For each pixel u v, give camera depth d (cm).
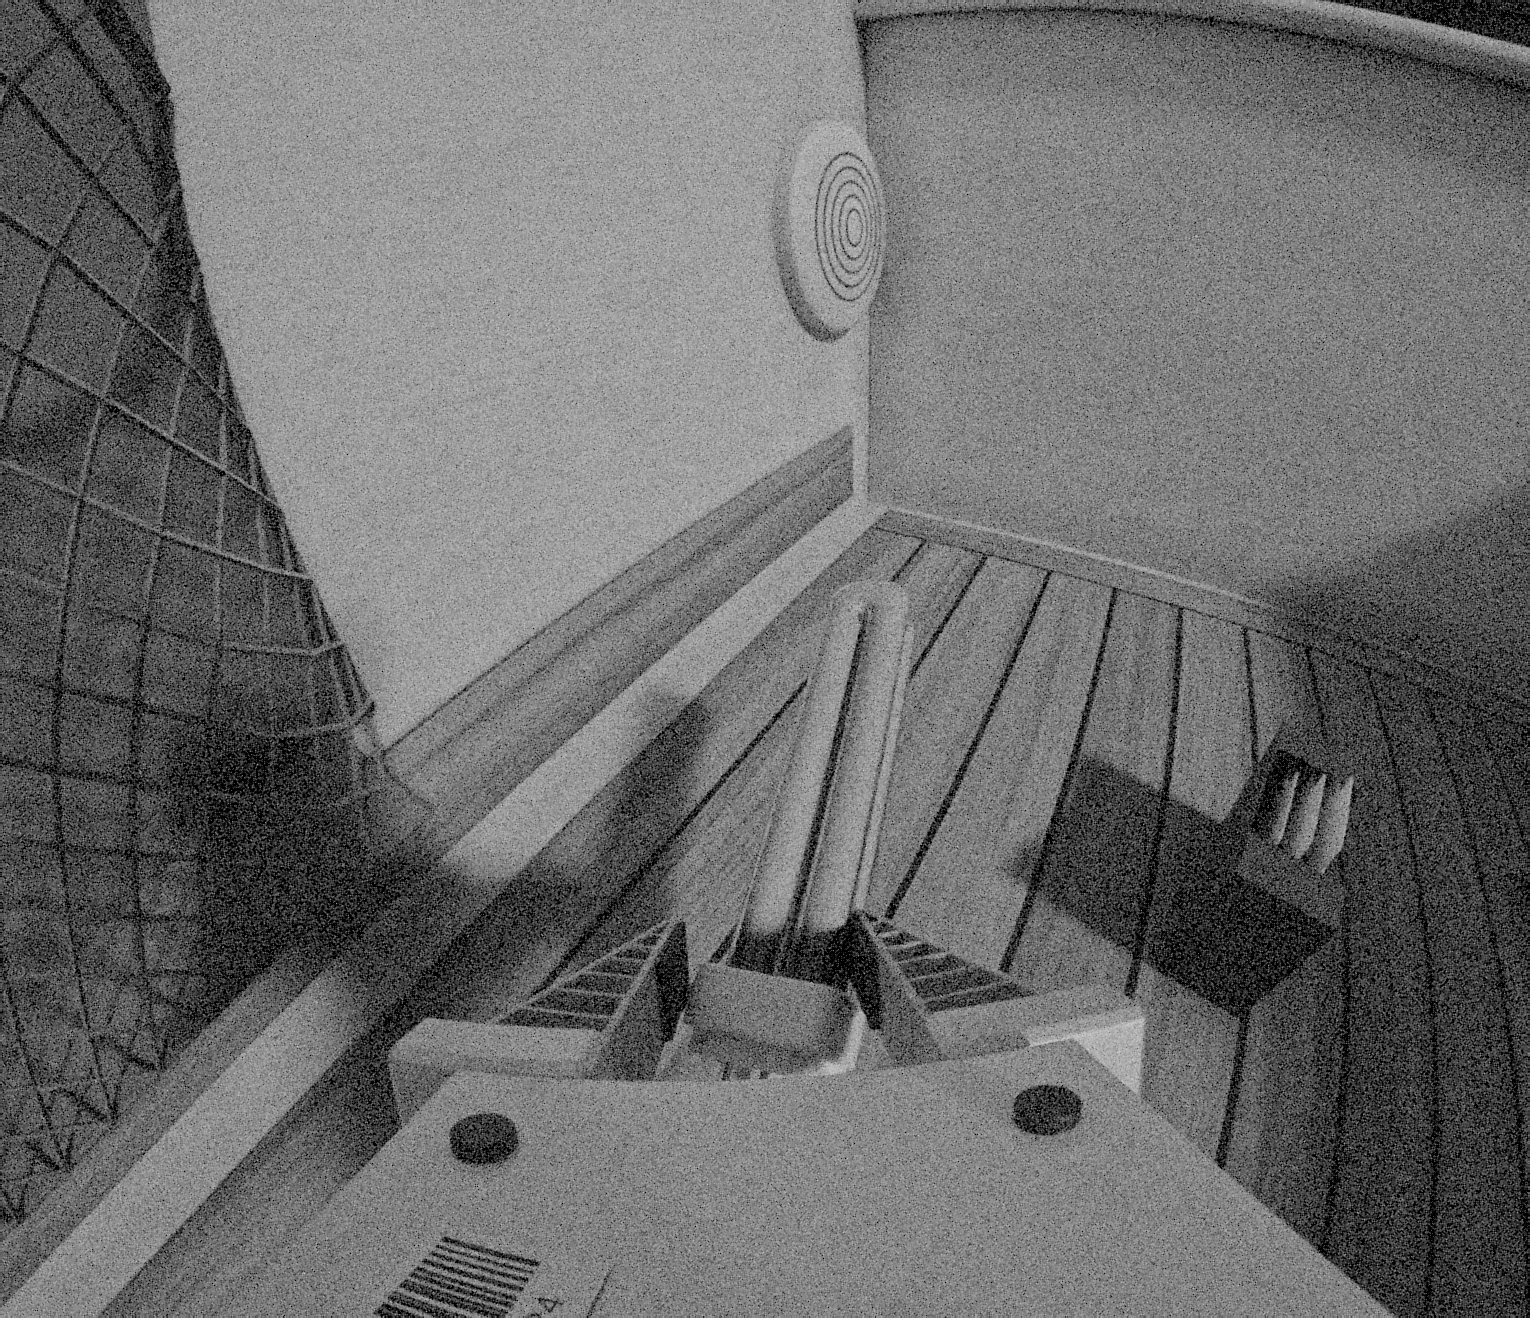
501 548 24.8
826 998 11.7
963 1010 7.3
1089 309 38.2
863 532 52.8
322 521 17.6
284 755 18.0
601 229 23.2
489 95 16.1
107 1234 10.9
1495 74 13.0
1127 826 27.1
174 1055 10.0
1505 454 25.2
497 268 19.9
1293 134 23.5
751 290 33.5
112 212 8.2
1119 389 40.4
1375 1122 14.1
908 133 36.5
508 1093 5.1
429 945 24.3
